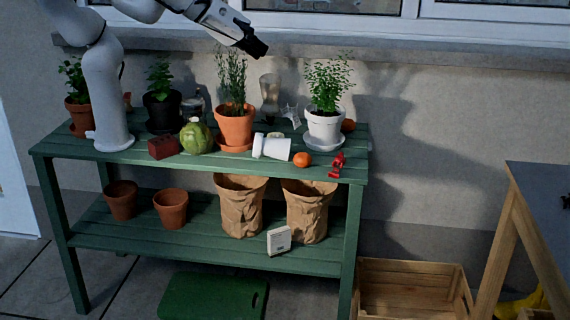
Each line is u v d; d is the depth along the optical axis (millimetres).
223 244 1636
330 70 1446
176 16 1684
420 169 1724
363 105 1642
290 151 1471
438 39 1575
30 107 1873
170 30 1683
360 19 1586
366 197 1819
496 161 1661
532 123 1574
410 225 1845
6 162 2040
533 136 1595
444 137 1650
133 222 1742
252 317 1777
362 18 1583
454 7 1537
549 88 1510
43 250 2144
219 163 1405
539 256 1028
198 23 1100
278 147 1378
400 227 1857
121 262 2079
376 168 1752
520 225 1155
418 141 1673
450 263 1803
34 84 1818
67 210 2103
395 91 1600
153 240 1655
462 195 1747
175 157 1435
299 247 1624
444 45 1532
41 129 1915
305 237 1614
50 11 1269
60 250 1663
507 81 1522
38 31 1707
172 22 1697
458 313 1769
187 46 1604
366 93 1620
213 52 1600
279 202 1858
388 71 1571
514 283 1899
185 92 1730
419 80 1568
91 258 2100
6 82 1835
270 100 1567
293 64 1613
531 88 1519
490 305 1385
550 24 1517
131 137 1527
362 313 1589
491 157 1657
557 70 1444
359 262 1816
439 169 1712
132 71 1724
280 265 1545
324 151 1465
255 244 1637
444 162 1696
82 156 1447
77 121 1523
